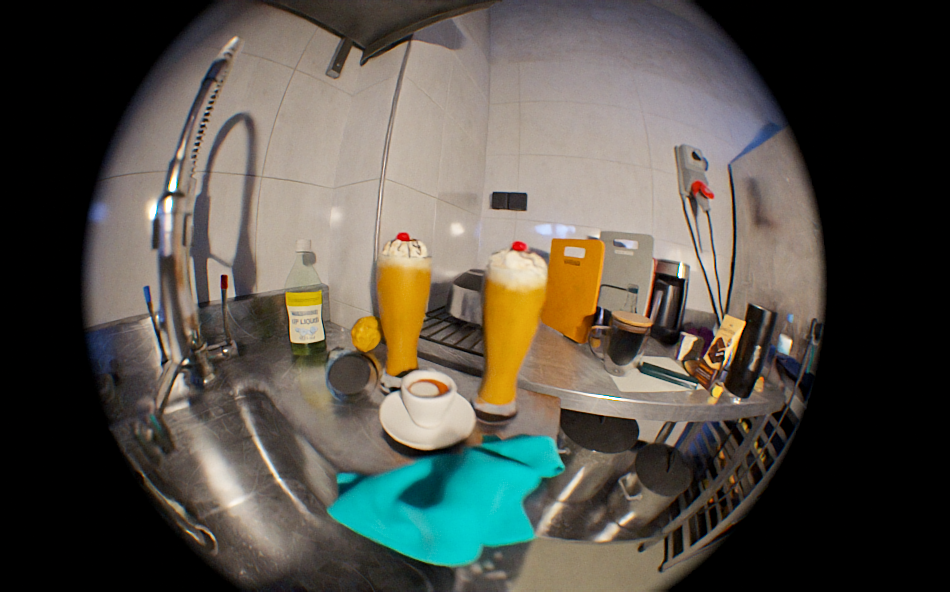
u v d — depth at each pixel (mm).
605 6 387
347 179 500
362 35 338
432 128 563
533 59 749
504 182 937
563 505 524
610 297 638
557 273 626
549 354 480
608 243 639
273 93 280
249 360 297
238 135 255
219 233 285
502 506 134
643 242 526
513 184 921
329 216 539
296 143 392
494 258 248
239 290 345
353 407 265
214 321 276
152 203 121
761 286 256
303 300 348
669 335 507
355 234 501
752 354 151
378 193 455
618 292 612
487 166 960
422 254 290
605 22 462
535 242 915
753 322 164
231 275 324
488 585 57
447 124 626
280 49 222
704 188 425
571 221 836
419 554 89
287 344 393
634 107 594
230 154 257
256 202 349
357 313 527
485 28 726
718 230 501
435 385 267
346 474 157
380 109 434
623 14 358
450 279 821
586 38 574
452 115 640
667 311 526
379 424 243
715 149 414
